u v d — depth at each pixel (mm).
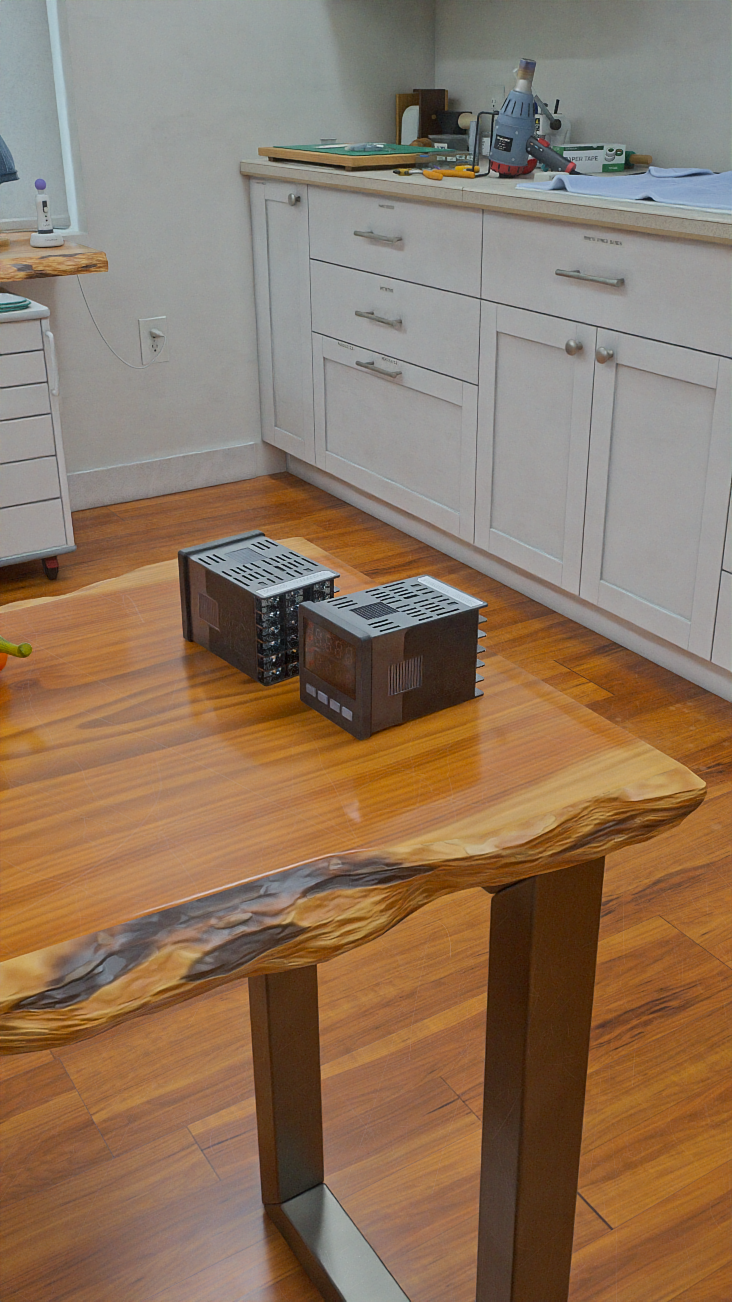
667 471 2376
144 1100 1546
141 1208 1400
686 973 1750
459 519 3003
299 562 898
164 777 762
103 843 698
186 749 793
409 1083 1567
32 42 3173
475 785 750
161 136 3344
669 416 2338
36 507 2987
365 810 727
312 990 1253
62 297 3357
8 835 707
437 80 3697
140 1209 1399
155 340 3533
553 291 2524
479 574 3115
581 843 737
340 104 3579
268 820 718
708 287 2177
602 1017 1672
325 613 805
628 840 759
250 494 3709
